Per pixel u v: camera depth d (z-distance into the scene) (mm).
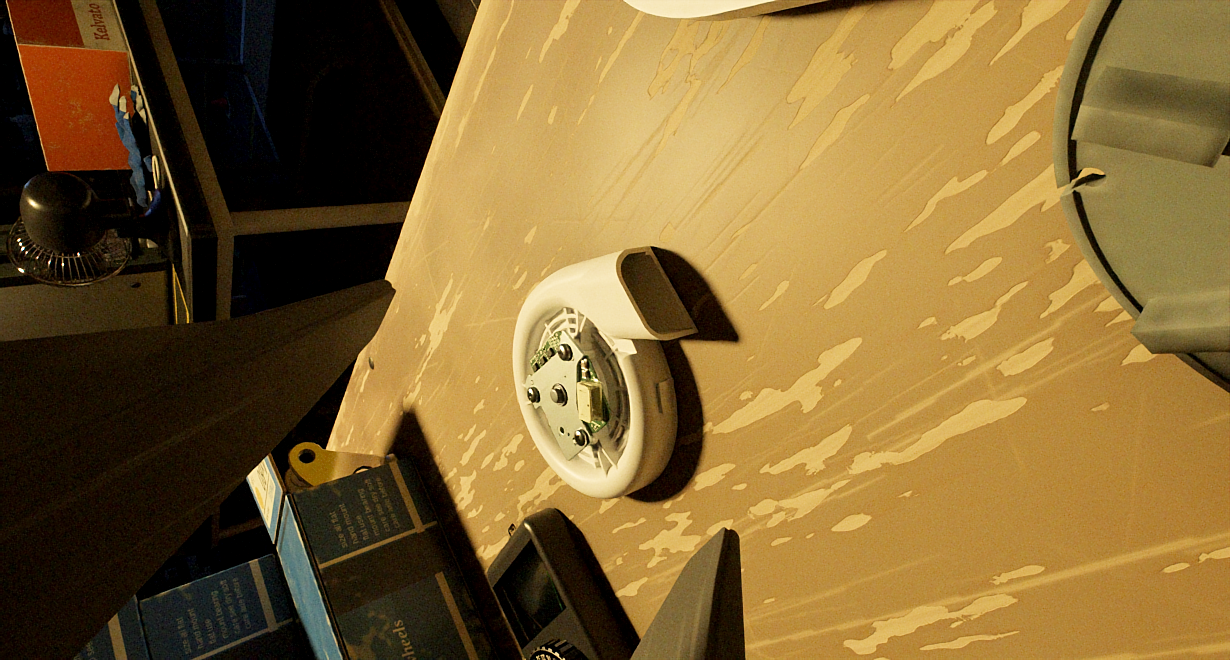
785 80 156
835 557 171
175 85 1243
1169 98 59
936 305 138
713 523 205
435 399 360
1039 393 126
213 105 4424
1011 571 137
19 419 62
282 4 2299
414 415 390
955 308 135
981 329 132
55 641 87
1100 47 62
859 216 148
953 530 145
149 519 87
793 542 181
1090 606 126
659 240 200
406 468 395
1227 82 58
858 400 157
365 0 1777
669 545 224
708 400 196
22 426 62
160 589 5359
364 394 458
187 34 3781
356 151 2040
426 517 382
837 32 144
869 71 140
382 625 339
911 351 144
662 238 198
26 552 69
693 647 90
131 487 78
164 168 1125
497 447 312
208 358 79
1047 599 132
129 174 1667
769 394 178
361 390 461
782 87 157
